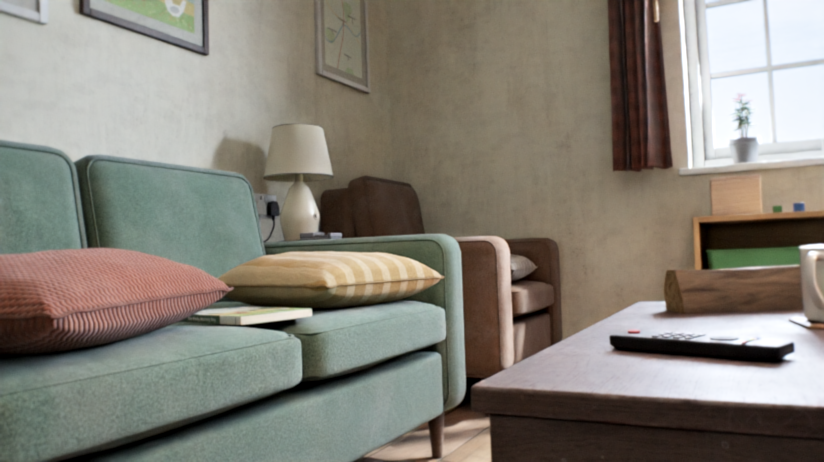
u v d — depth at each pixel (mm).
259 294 1435
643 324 900
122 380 792
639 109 2504
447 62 3065
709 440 452
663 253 2602
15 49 1560
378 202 2534
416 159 3134
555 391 496
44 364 759
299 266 1383
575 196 2772
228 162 2197
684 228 2566
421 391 1550
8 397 671
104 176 1479
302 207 2197
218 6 2186
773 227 2393
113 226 1462
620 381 520
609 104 2711
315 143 2194
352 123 2896
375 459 1742
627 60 2541
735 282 1022
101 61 1775
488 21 2970
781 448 430
